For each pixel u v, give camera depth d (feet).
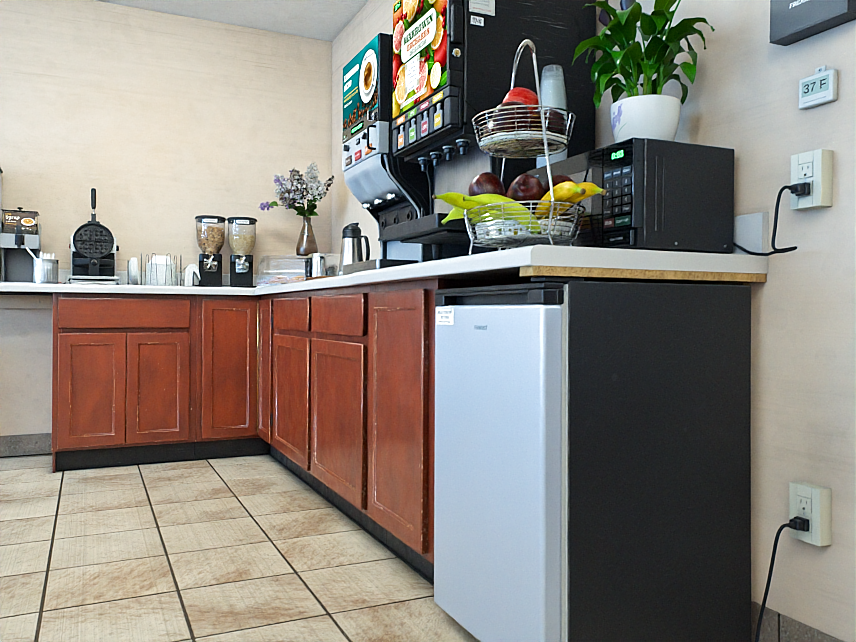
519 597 4.962
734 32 5.840
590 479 4.874
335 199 15.263
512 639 5.044
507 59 6.823
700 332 5.270
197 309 12.608
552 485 4.749
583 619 4.852
